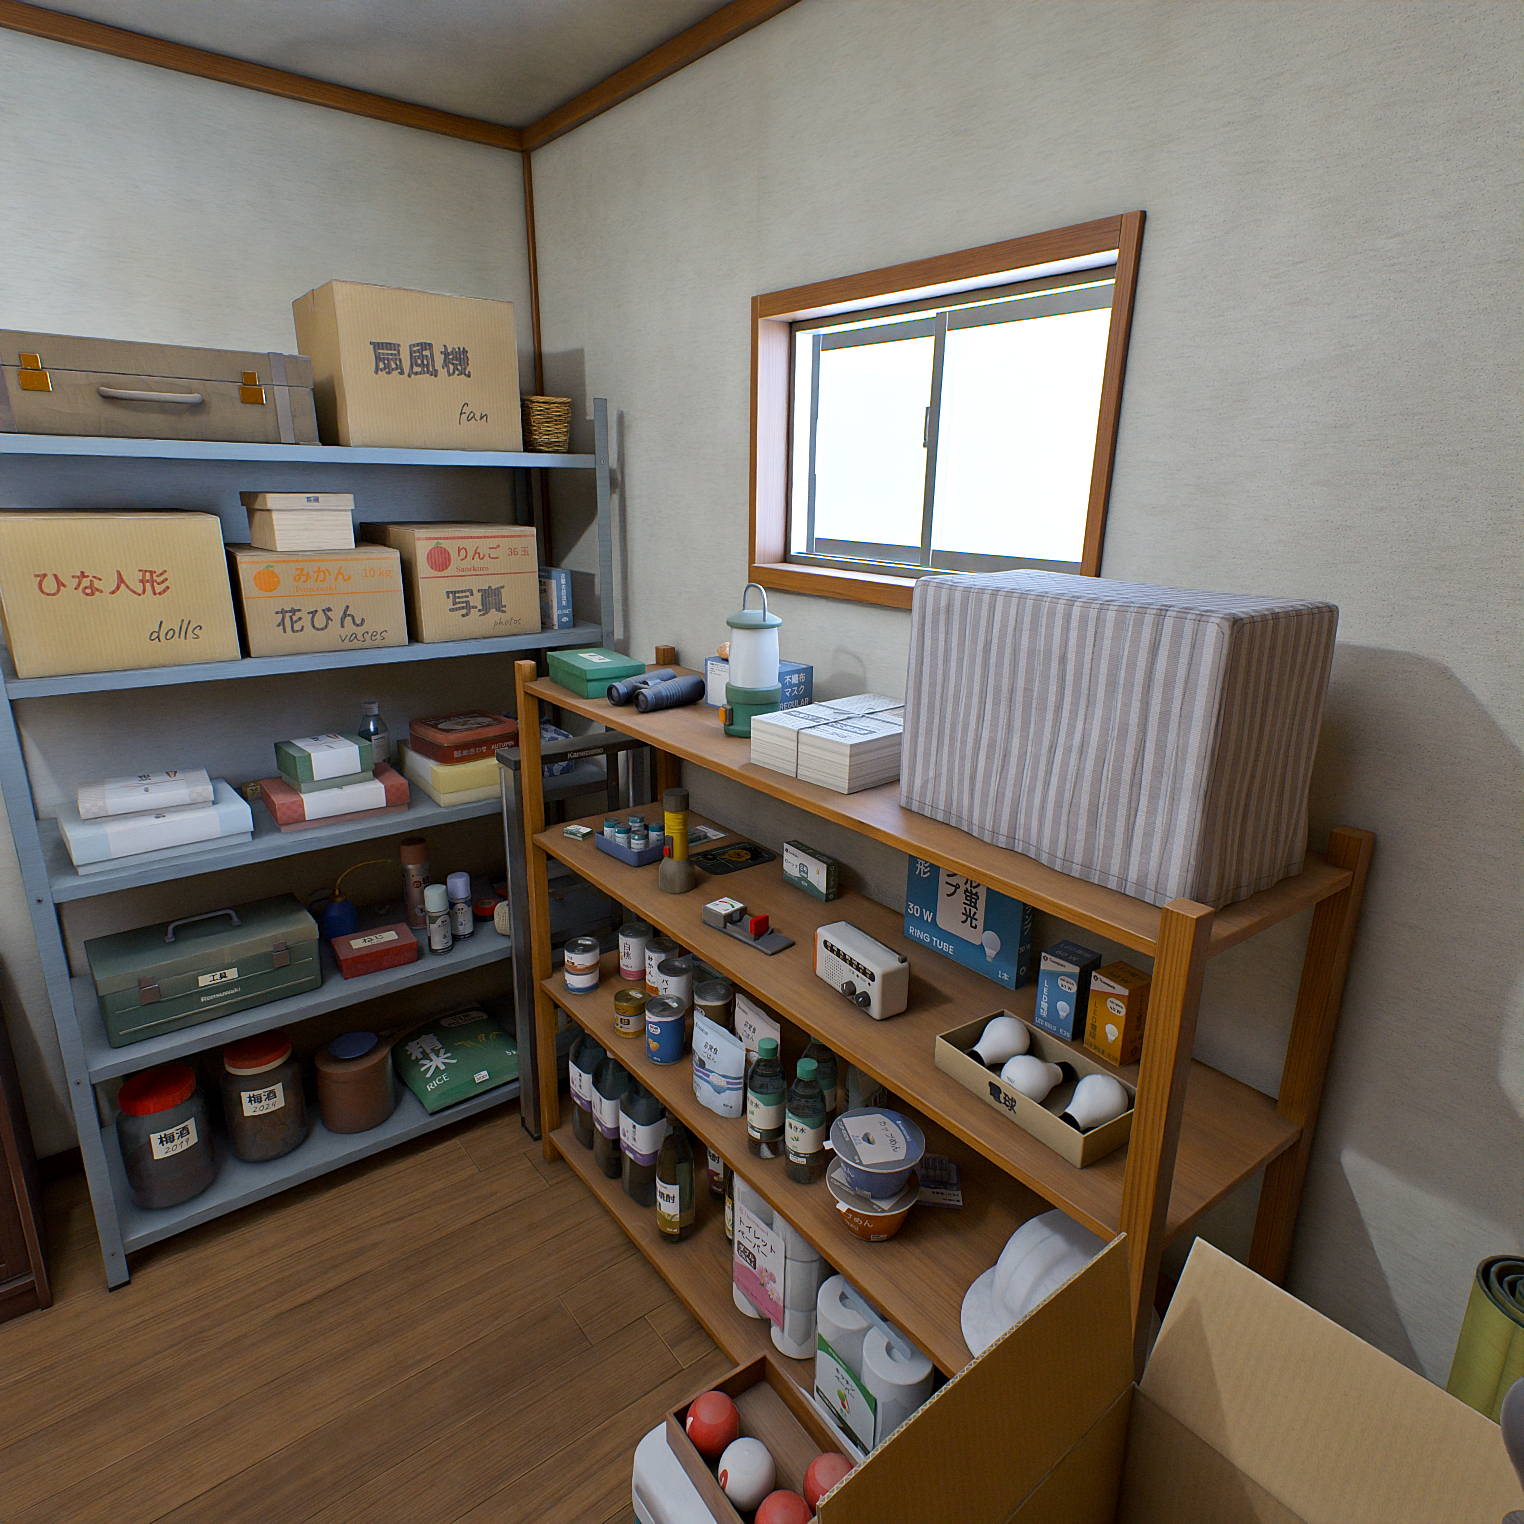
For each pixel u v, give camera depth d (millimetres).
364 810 2319
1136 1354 1132
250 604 2046
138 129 2129
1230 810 1049
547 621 2535
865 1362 1653
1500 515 1074
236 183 2252
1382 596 1174
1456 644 1124
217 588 1993
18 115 2016
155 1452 1836
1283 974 1346
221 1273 2225
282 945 2274
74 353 1799
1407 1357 1309
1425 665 1151
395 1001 2968
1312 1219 1376
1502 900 1132
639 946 2388
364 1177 2517
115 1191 2320
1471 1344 1052
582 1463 1811
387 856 2841
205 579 1977
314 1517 1724
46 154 2052
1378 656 1188
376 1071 2504
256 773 2571
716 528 2223
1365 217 1129
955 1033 1427
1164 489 1364
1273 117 1187
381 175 2422
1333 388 1180
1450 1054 1202
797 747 1512
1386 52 1092
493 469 2758
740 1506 1335
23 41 1997
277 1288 2184
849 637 1927
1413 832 1191
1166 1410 839
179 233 2210
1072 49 1372
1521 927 1123
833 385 2021
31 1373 1994
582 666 2041
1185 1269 863
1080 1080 1373
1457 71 1048
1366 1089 1287
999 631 1207
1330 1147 1338
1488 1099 1179
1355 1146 1311
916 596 1313
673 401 2275
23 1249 2103
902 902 1934
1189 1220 1144
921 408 1844
